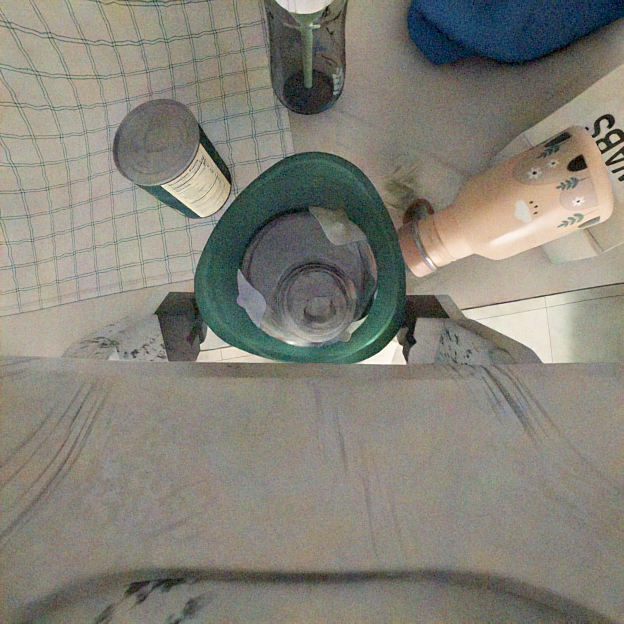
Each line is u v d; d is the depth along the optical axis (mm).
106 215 336
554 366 66
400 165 324
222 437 50
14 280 341
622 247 315
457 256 275
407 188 324
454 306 104
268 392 58
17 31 337
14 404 54
